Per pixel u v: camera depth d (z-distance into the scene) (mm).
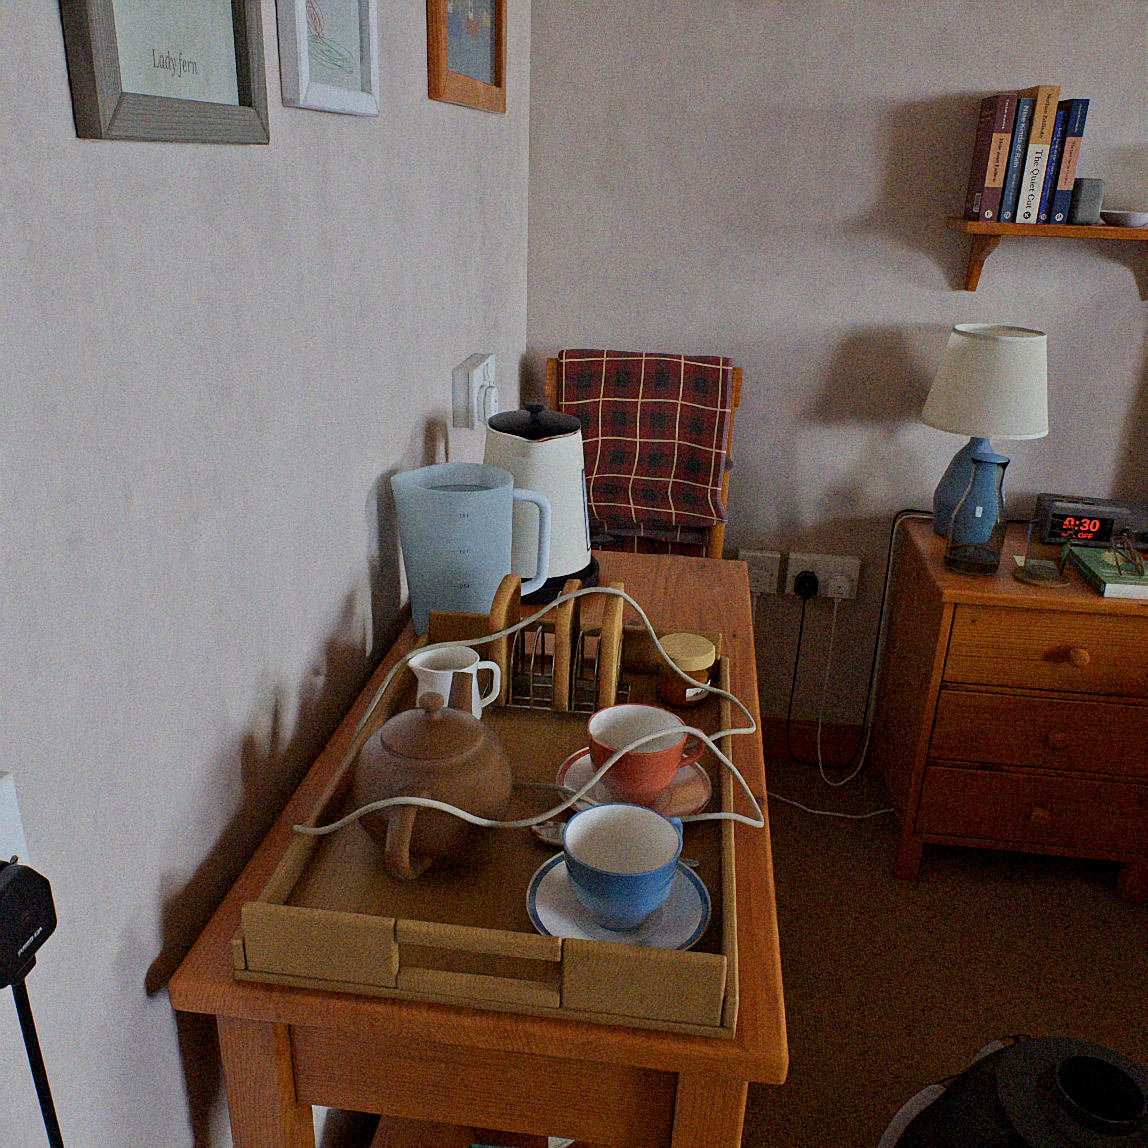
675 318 2042
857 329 2007
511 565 1310
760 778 960
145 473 668
